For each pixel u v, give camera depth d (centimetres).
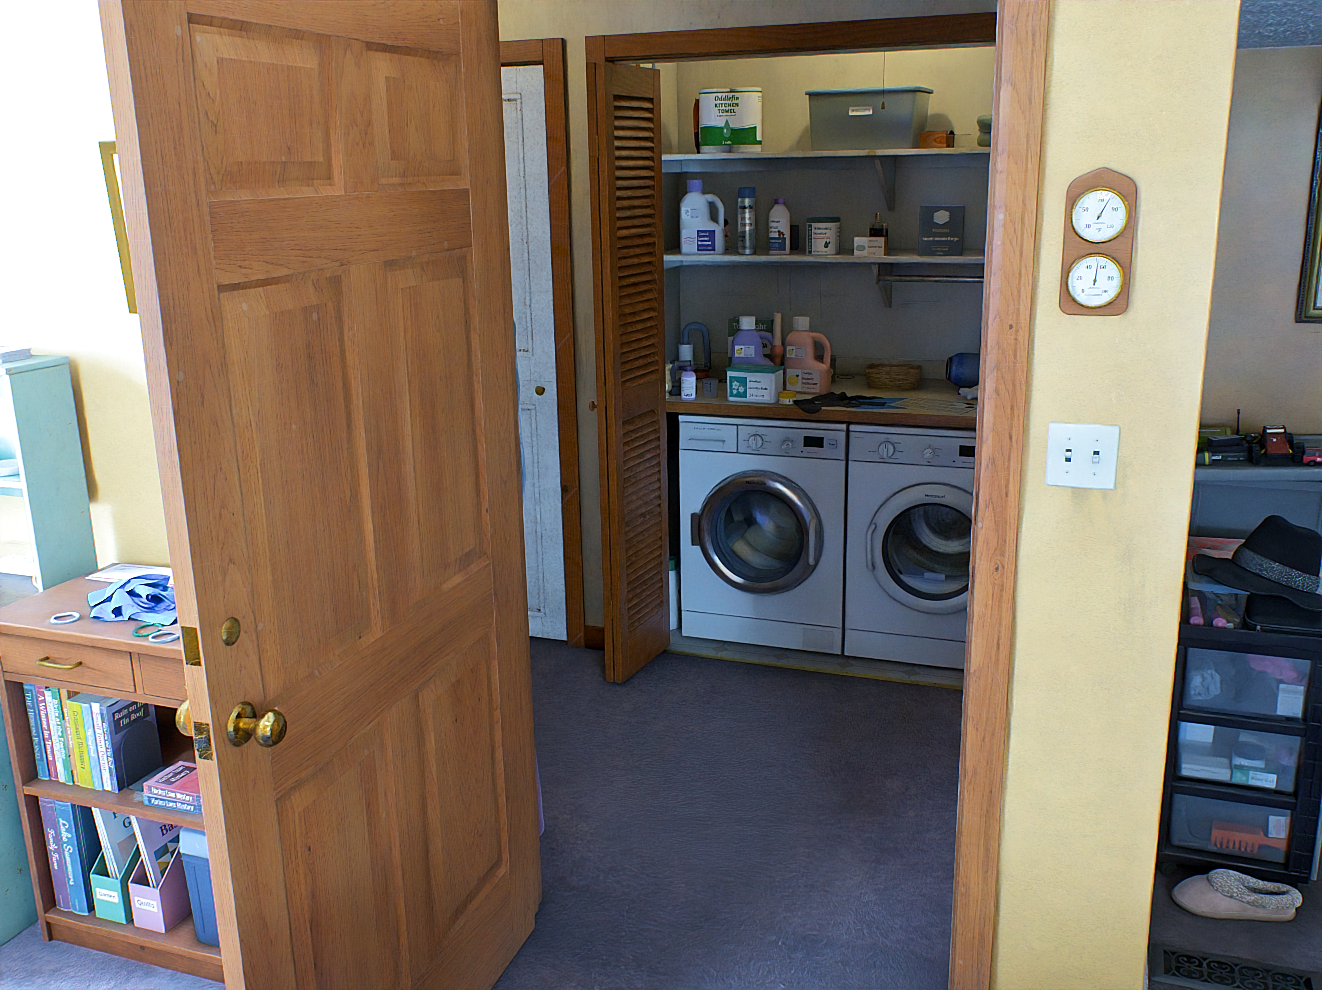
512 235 417.2
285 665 182.0
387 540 207.3
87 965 272.5
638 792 343.0
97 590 270.9
